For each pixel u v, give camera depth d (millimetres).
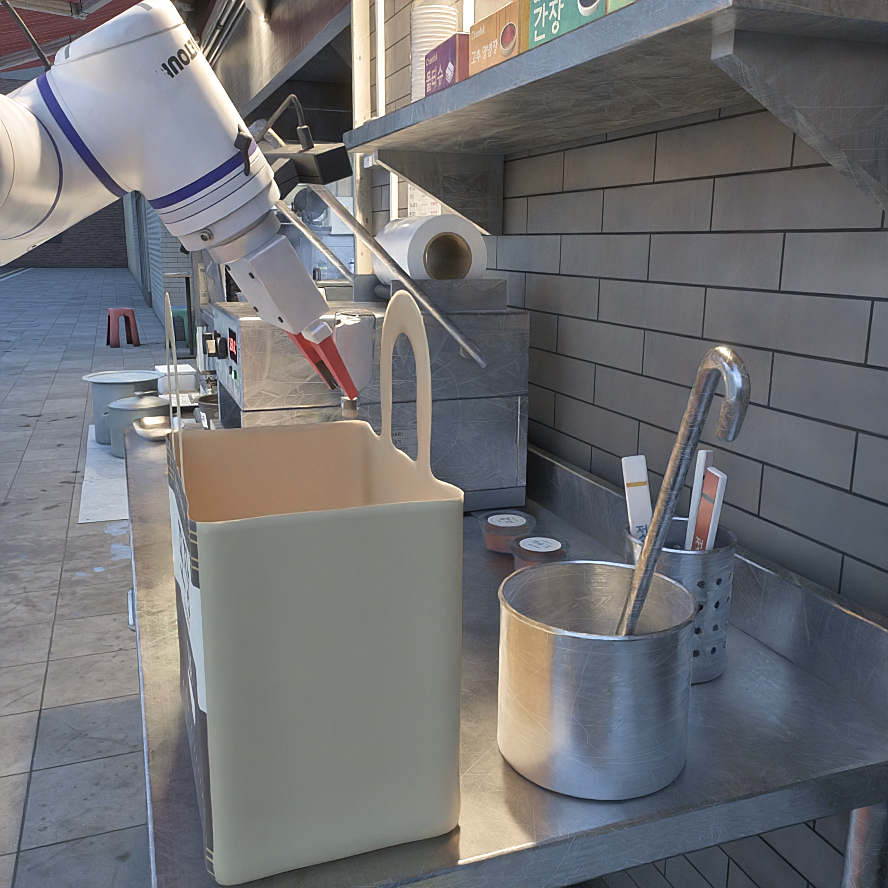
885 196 690
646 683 627
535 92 861
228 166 687
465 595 1015
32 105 640
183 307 10668
